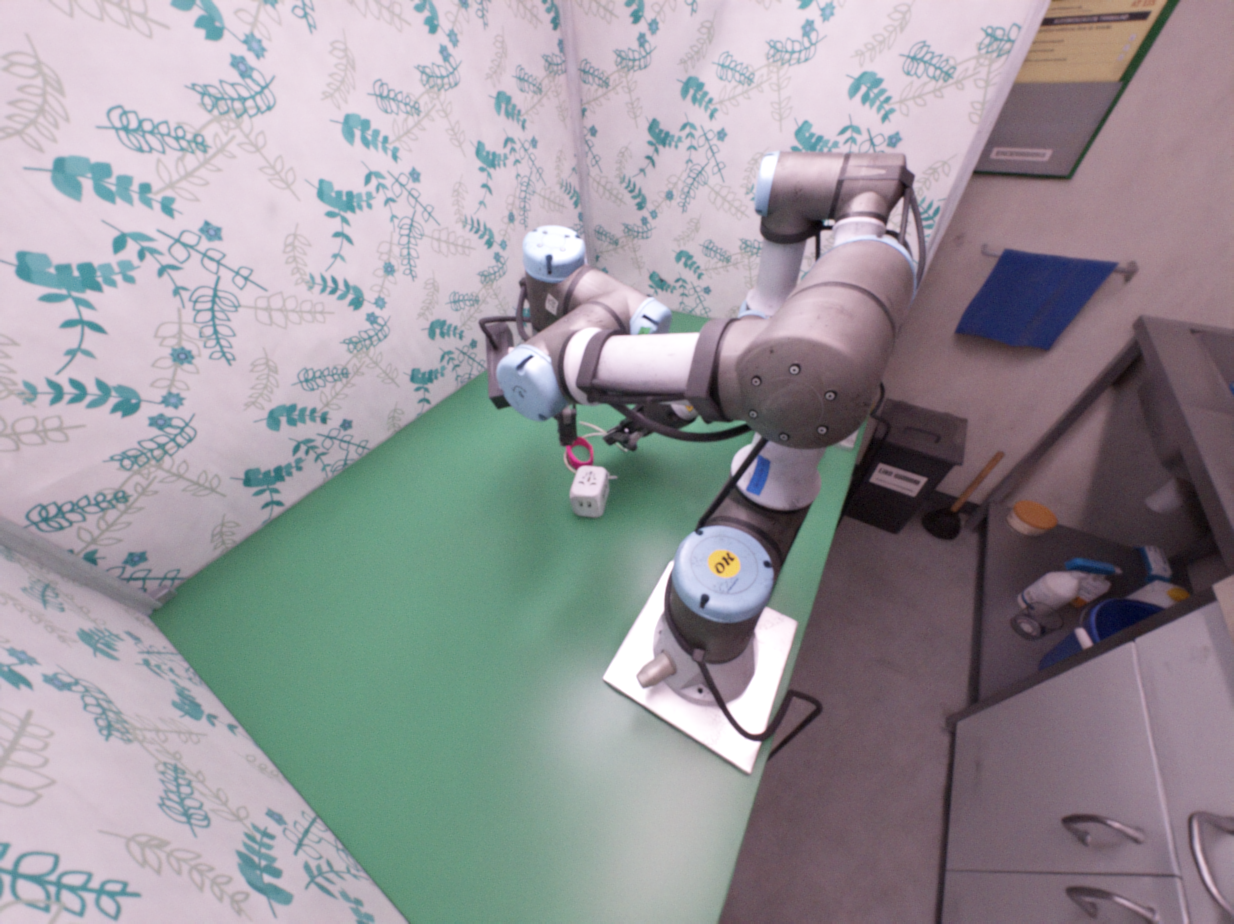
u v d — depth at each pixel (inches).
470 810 16.83
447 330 35.00
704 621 14.27
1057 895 26.26
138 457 21.58
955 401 58.96
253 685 20.65
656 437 32.11
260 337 24.26
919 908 38.36
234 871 10.94
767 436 9.81
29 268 16.97
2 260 16.39
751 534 15.77
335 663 21.21
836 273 9.87
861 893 39.20
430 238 31.03
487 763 17.92
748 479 16.11
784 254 24.13
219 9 18.90
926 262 32.02
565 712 19.15
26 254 16.80
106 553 21.77
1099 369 48.50
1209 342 40.17
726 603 13.50
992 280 46.25
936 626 56.16
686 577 14.22
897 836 41.83
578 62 36.17
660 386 10.30
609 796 16.93
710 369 9.48
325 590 24.18
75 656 14.61
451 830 16.43
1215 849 19.71
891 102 28.11
